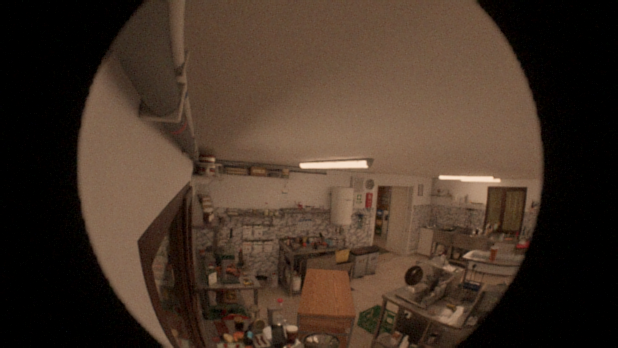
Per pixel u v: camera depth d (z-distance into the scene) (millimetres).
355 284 4155
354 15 201
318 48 280
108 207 118
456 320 1292
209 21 209
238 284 2182
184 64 210
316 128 809
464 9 134
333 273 2553
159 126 313
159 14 66
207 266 2501
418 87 365
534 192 3005
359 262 4484
